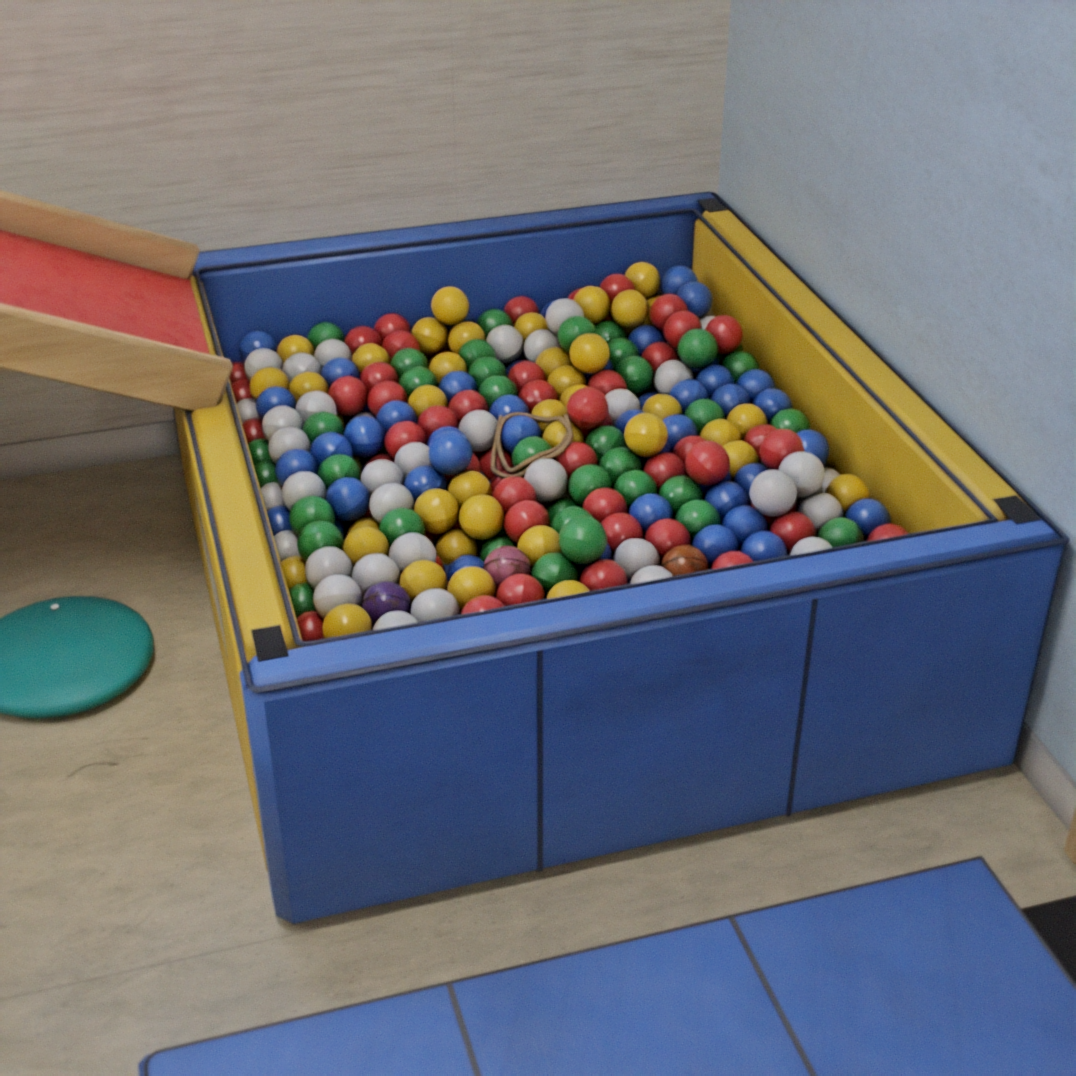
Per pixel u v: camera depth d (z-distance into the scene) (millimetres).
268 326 3130
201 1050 1969
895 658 2282
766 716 2270
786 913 2154
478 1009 2021
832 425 2772
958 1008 2021
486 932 2241
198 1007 2132
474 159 3168
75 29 2812
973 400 2486
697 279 3151
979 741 2440
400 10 2961
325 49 2961
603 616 2102
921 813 2437
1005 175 2294
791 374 2908
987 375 2433
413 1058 1959
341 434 2784
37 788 2487
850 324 2823
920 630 2265
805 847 2378
